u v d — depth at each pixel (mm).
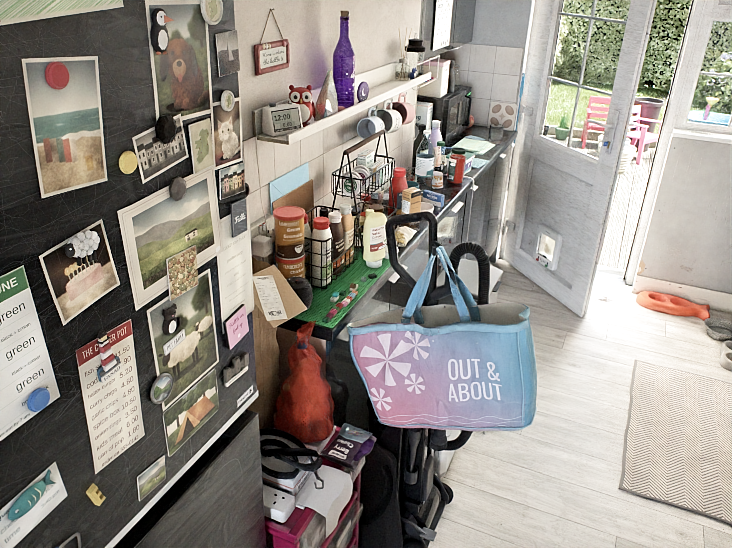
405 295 2370
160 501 1109
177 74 862
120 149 796
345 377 1950
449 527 2241
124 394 901
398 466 2021
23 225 688
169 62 843
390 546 2024
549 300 3762
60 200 727
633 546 2191
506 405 1607
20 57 643
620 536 2228
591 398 2928
